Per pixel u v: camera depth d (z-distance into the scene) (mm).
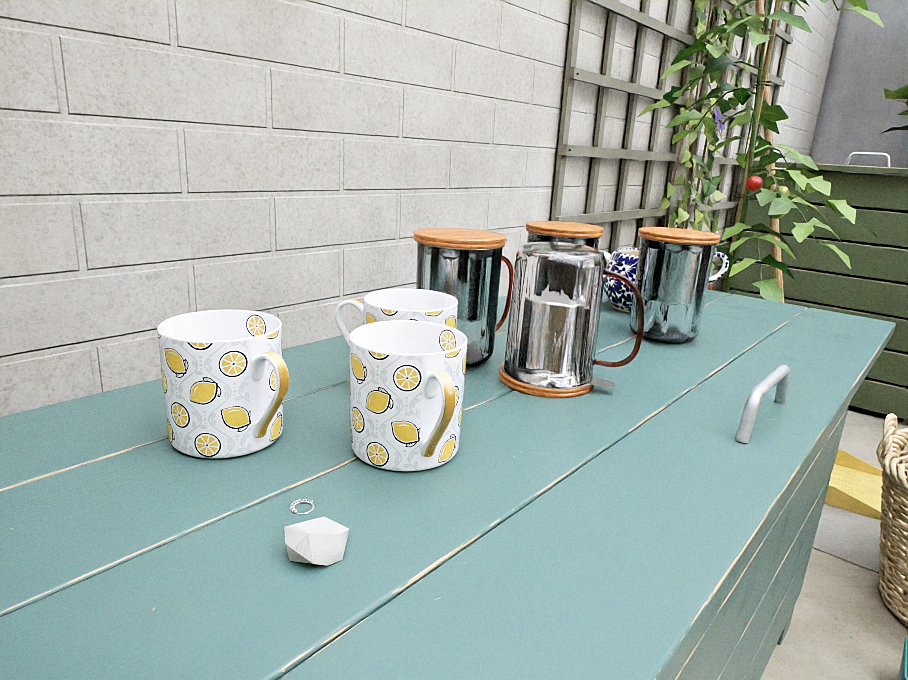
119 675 250
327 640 275
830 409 570
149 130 650
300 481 401
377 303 556
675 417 533
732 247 1181
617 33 1330
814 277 2004
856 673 964
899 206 1827
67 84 584
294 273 832
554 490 406
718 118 1633
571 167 1312
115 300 663
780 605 866
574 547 348
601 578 324
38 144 578
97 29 593
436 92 957
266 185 769
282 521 357
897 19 2638
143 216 665
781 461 464
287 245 813
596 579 323
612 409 542
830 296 1985
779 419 541
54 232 604
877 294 1904
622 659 272
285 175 787
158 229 680
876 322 912
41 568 308
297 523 330
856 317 936
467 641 277
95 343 657
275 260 804
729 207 2102
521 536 355
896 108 2697
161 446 434
